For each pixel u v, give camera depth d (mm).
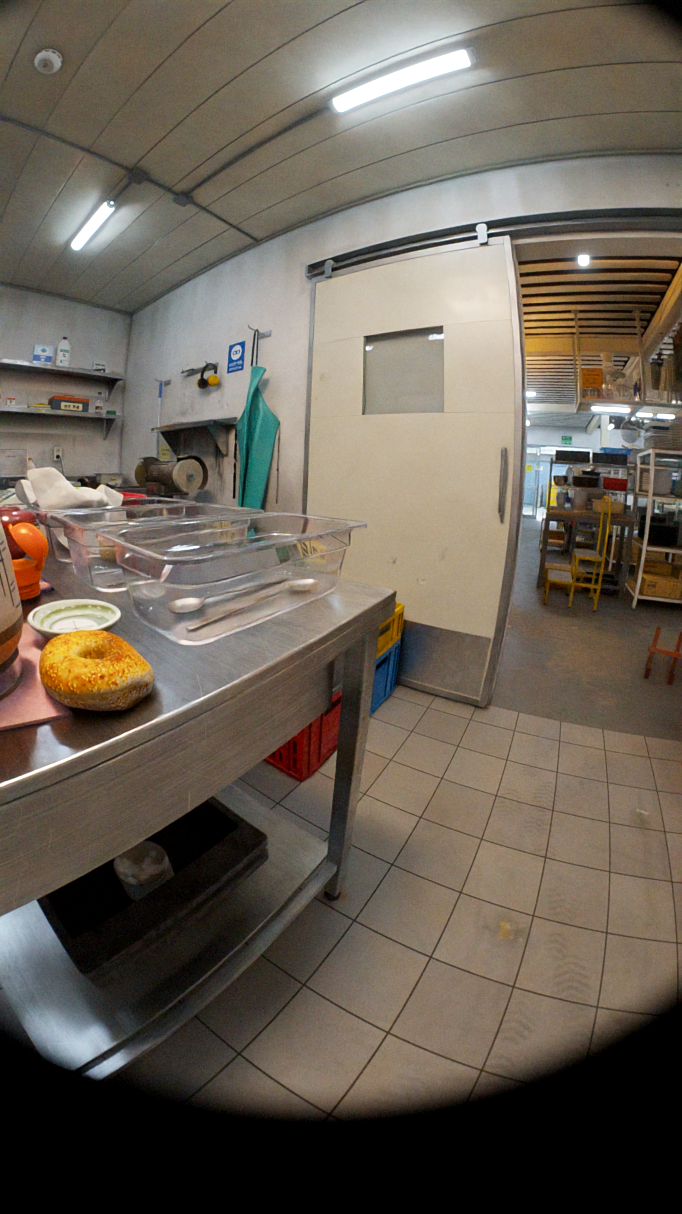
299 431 1963
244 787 985
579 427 8588
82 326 2691
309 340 1826
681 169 691
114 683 206
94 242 1808
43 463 2612
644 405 2436
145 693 229
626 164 832
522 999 274
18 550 519
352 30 588
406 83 781
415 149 1165
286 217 1777
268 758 1105
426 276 1431
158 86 776
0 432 2267
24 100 638
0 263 1743
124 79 703
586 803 787
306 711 480
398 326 1540
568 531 4965
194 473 2146
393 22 539
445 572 1508
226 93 865
